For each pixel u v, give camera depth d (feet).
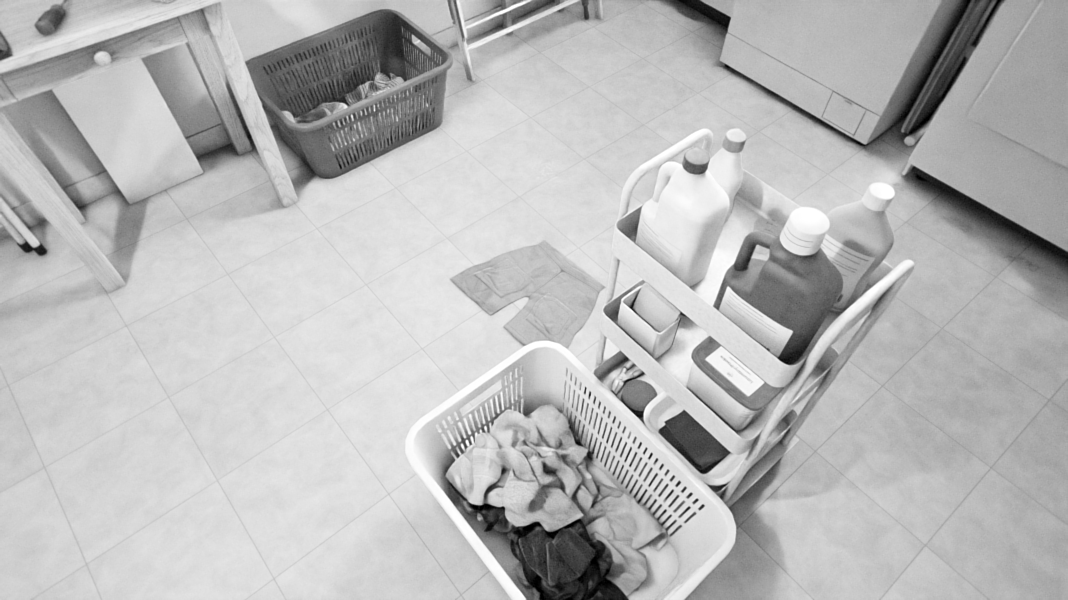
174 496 5.461
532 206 7.488
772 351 3.787
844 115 8.042
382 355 6.282
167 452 5.687
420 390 6.062
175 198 7.492
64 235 6.037
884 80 7.454
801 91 8.325
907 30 7.005
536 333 6.434
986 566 5.209
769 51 8.387
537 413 5.641
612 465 5.421
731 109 8.564
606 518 5.251
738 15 8.470
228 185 7.628
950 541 5.316
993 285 6.869
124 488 5.499
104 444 5.728
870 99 7.690
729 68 9.096
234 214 7.357
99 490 5.489
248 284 6.775
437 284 6.802
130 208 7.390
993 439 5.845
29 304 6.597
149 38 5.509
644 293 4.869
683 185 3.698
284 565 5.143
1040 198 6.703
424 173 7.792
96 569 5.125
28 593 5.027
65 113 6.755
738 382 4.362
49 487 5.504
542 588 4.760
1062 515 5.459
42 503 5.425
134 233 7.170
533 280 6.822
